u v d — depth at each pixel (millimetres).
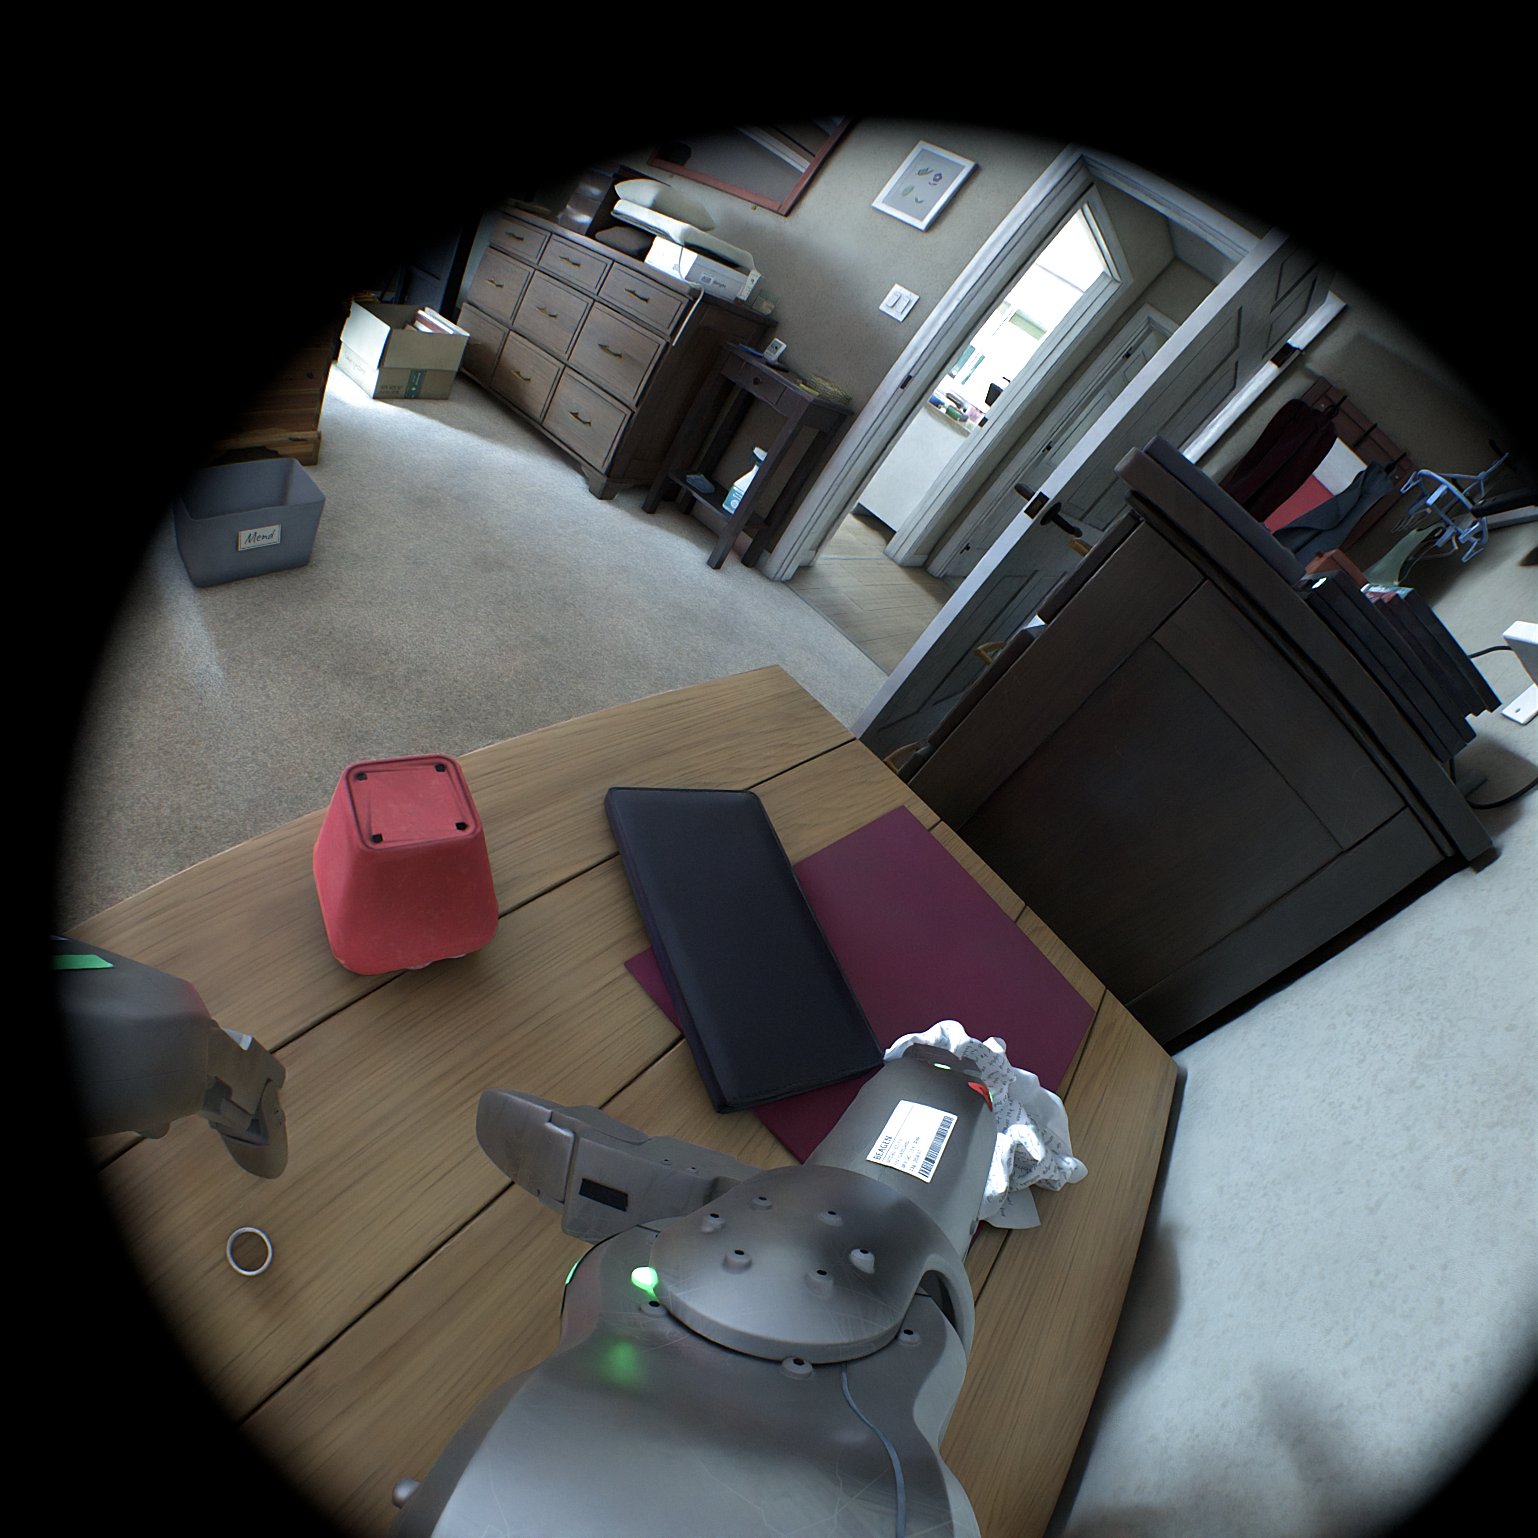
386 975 295
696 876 420
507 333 2035
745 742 569
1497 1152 277
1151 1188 526
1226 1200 459
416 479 1715
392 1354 205
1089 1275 434
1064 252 3474
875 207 1641
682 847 427
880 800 632
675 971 374
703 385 2016
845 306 1907
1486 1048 337
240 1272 184
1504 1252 229
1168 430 1329
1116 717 602
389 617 1351
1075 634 580
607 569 1983
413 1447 187
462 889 283
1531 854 407
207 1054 131
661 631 1935
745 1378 63
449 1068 290
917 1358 77
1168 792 610
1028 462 3359
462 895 285
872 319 1898
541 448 2281
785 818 539
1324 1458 226
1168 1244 473
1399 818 502
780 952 422
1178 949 674
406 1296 222
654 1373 56
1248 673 520
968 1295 110
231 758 943
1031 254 1816
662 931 384
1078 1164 438
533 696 1484
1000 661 639
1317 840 556
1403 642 438
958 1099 164
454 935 295
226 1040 144
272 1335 180
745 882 440
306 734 1069
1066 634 584
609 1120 164
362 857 238
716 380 1994
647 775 481
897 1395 67
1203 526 461
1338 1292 306
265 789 963
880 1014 468
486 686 1416
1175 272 2409
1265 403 1513
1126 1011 664
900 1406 64
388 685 1250
